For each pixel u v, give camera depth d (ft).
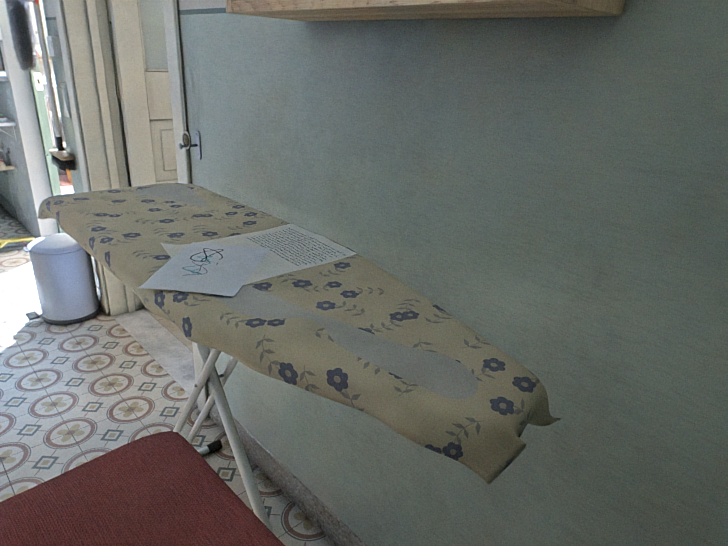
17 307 8.381
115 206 3.789
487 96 2.506
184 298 2.468
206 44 4.288
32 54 7.266
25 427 5.794
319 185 3.618
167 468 1.277
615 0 1.925
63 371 6.818
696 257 2.006
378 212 3.246
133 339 7.654
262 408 5.075
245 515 1.189
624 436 2.390
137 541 1.092
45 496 1.178
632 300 2.222
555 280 2.465
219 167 4.602
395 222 3.157
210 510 1.180
